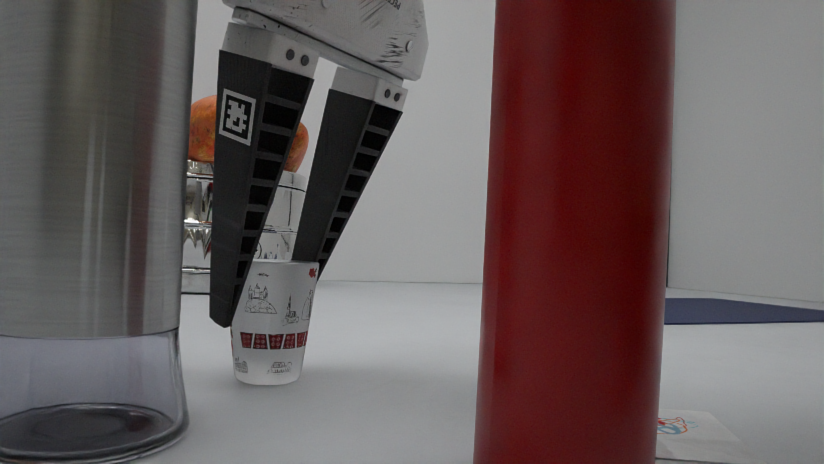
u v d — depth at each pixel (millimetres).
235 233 276
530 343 170
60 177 181
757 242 1238
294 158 926
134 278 192
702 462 212
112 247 187
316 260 332
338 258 1171
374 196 1199
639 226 168
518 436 171
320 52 286
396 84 345
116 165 188
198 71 1072
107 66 186
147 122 195
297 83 276
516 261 175
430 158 1245
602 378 165
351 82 322
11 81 183
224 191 275
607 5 167
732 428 256
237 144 266
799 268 1151
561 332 166
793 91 1176
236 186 270
